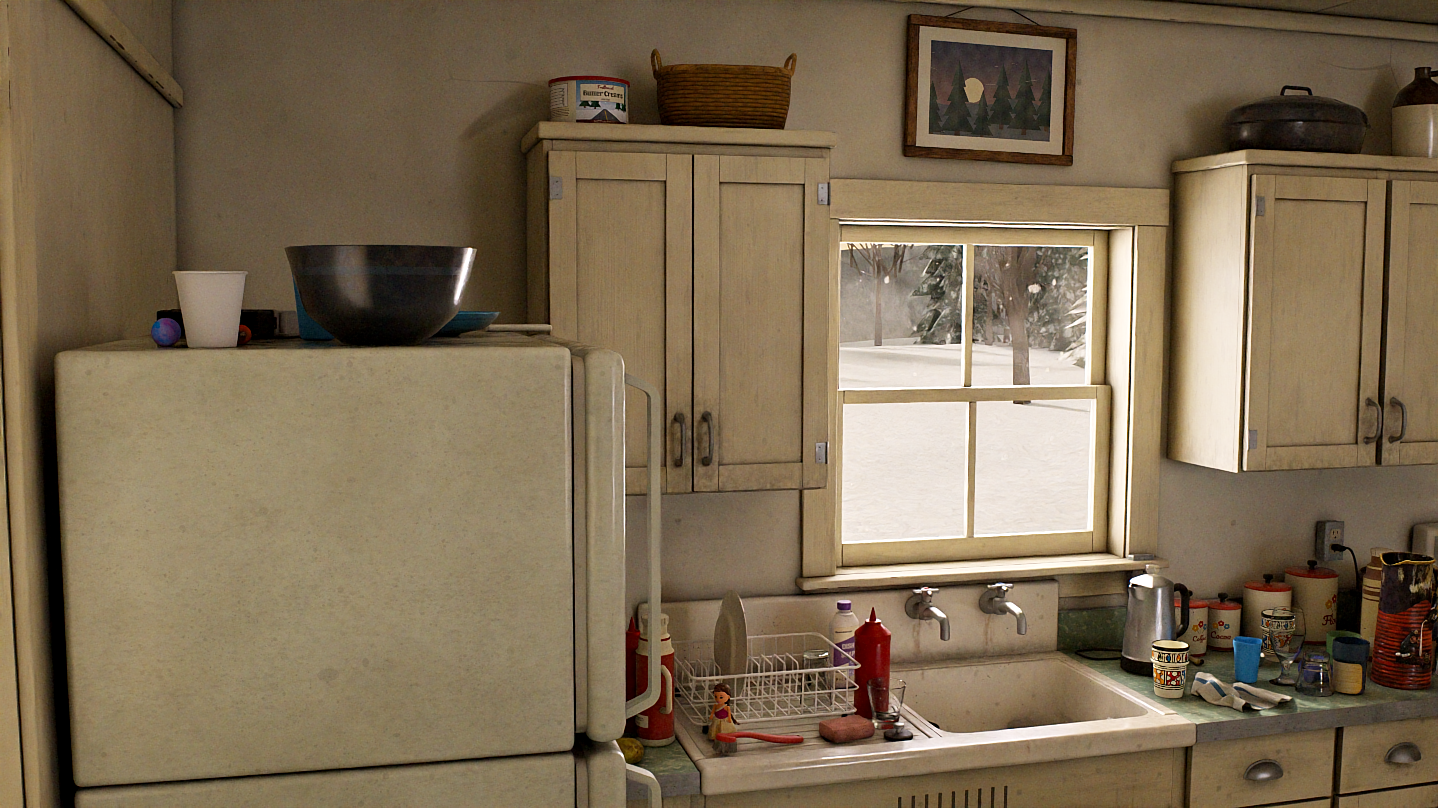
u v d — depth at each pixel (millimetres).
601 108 2771
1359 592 3418
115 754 1556
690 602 3124
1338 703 2938
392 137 2895
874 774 2609
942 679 3229
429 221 2930
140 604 1550
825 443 2865
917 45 3158
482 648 1658
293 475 1583
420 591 1633
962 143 3222
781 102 2856
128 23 2242
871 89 3166
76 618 1533
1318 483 3585
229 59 2795
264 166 2832
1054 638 3373
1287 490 3560
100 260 1992
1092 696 3128
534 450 1655
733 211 2781
